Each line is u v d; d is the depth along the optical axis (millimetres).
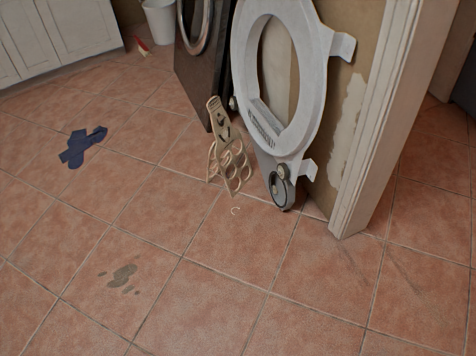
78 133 1687
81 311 1077
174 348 996
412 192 1352
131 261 1204
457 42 1493
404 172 1425
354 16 715
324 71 818
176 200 1382
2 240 1272
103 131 1689
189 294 1116
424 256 1158
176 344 1005
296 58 1056
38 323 1042
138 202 1382
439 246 1180
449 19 586
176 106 1795
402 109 750
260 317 1055
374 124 779
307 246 1218
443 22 585
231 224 1295
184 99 1833
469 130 1588
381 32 633
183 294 1117
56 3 1716
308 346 985
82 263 1201
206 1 1252
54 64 1969
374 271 1137
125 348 995
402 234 1226
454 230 1219
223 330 1032
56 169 1532
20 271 1177
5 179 1506
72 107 1857
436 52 646
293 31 902
